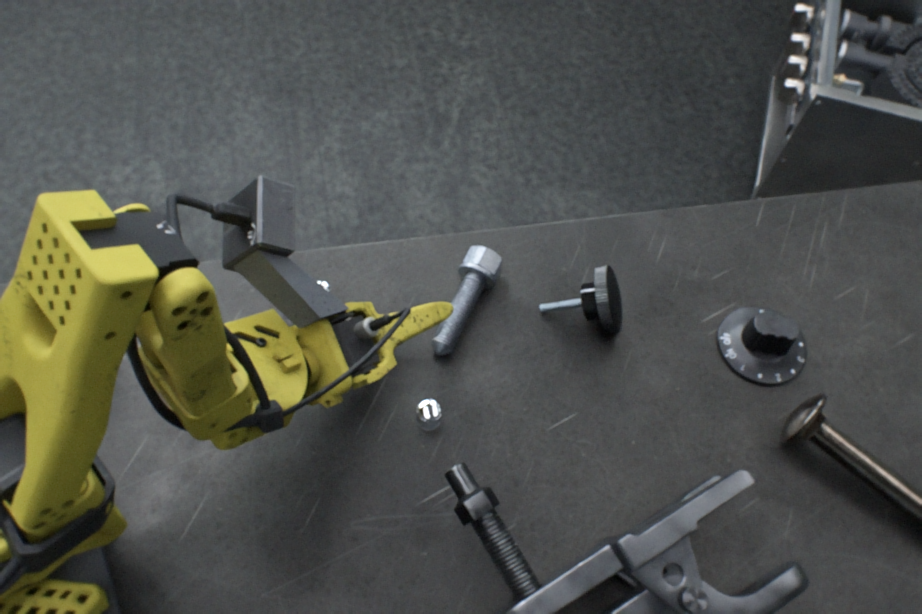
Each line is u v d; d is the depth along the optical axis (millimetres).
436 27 1898
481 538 490
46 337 332
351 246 627
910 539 537
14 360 336
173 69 1791
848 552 530
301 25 1878
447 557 516
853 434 571
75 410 322
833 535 535
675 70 1869
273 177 1660
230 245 475
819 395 547
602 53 1884
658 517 496
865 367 598
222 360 379
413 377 576
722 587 515
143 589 497
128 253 308
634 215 656
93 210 316
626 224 651
